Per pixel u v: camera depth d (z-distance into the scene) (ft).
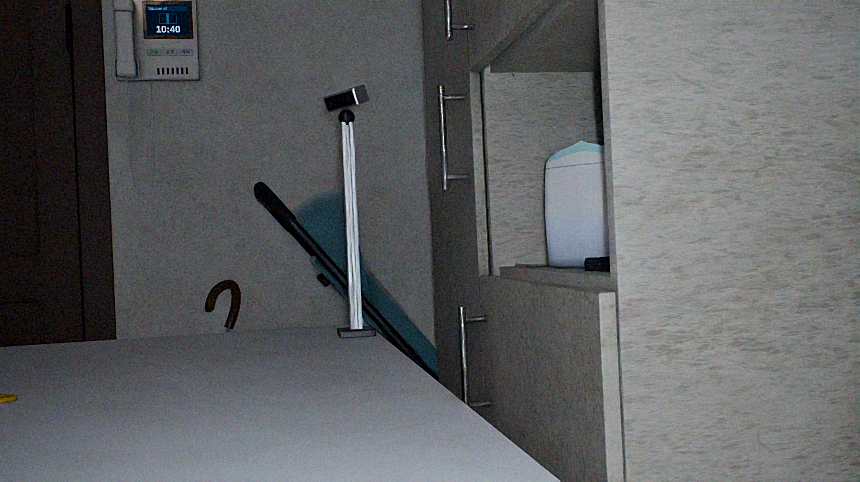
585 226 3.428
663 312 2.585
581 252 3.445
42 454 2.077
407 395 2.649
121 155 6.996
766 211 2.650
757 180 2.646
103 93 6.939
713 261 2.616
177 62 6.990
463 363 3.990
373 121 7.375
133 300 7.000
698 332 2.605
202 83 7.119
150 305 7.024
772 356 2.648
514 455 1.860
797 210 2.670
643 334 2.572
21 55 6.866
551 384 3.064
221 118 7.144
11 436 2.307
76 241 6.925
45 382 3.286
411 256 7.421
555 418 3.035
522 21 3.237
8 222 6.834
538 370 3.219
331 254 5.624
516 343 3.518
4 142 6.836
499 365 3.826
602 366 2.556
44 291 6.877
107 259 6.930
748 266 2.637
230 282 6.392
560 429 2.983
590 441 2.684
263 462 1.900
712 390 2.611
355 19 7.357
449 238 4.875
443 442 2.010
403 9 7.434
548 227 3.551
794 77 2.673
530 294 3.280
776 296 2.653
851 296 2.700
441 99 4.259
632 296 2.567
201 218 7.105
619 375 2.578
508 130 4.169
